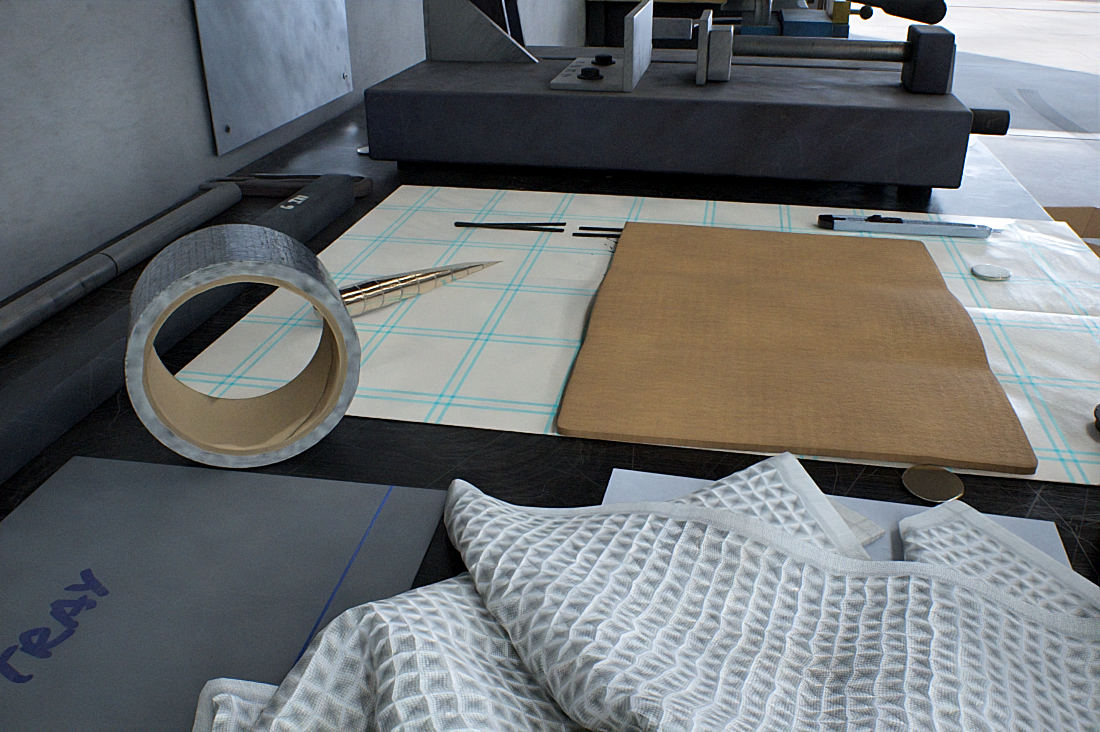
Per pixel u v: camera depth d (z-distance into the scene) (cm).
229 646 30.1
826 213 71.0
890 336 49.0
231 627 30.9
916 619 28.5
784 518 34.2
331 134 96.0
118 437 42.0
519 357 48.9
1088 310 54.3
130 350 35.6
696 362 46.9
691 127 74.7
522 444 41.5
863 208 72.6
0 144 56.4
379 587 32.8
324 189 68.8
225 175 83.1
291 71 92.2
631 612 28.1
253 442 39.8
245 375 47.2
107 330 46.5
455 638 26.7
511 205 72.9
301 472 39.5
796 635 28.7
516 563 29.9
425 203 73.5
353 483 38.6
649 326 50.5
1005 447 39.7
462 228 67.9
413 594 28.8
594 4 264.2
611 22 269.9
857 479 38.8
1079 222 236.8
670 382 45.0
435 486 38.5
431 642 25.3
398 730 22.7
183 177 76.6
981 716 24.0
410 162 82.4
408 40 126.2
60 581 32.9
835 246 62.9
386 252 63.4
